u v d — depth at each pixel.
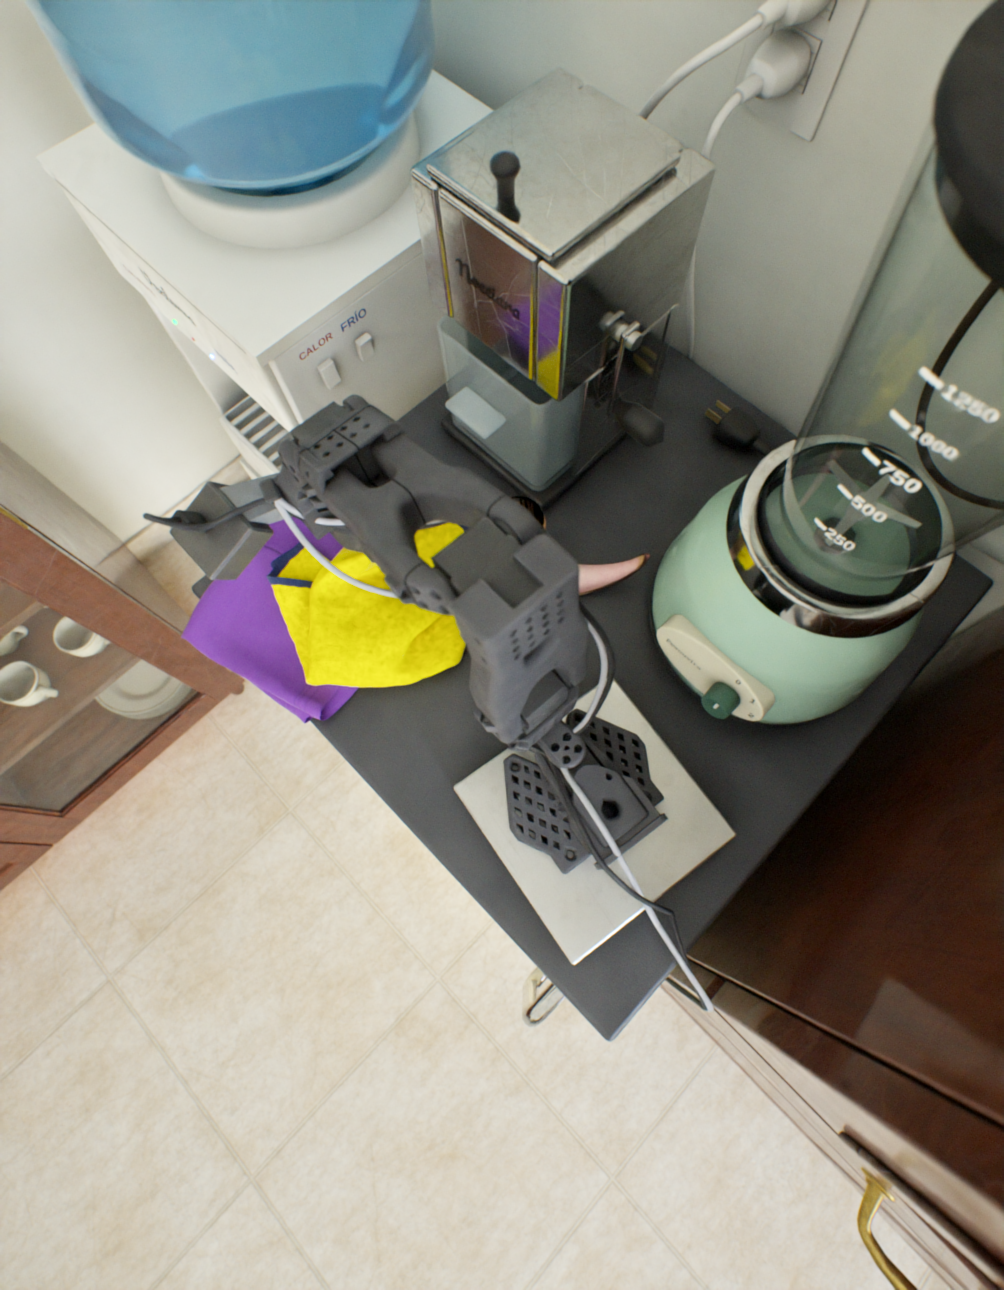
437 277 0.446
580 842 0.448
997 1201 0.184
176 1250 1.083
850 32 0.404
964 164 0.179
